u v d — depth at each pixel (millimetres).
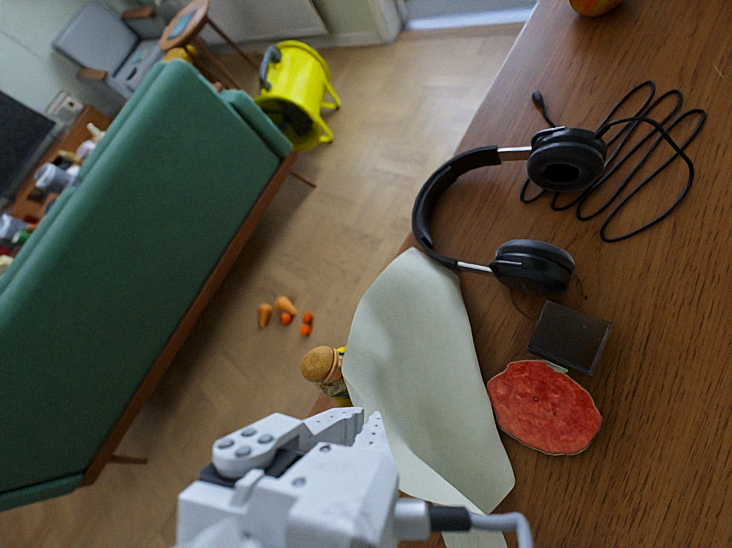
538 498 253
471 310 330
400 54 1785
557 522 243
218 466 103
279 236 1677
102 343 1116
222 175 1232
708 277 256
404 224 1348
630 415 246
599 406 257
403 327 314
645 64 343
